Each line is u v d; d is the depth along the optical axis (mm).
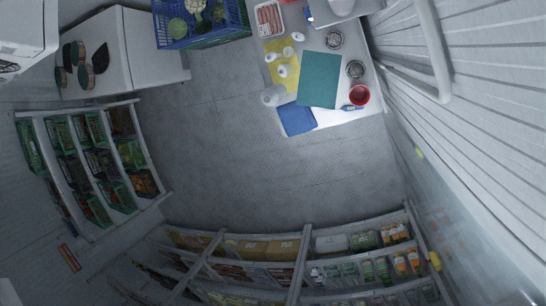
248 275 1007
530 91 200
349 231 1553
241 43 2057
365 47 1203
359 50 1246
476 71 317
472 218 538
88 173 795
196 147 1860
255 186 1801
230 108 1946
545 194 158
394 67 972
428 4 405
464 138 399
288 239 1523
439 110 518
